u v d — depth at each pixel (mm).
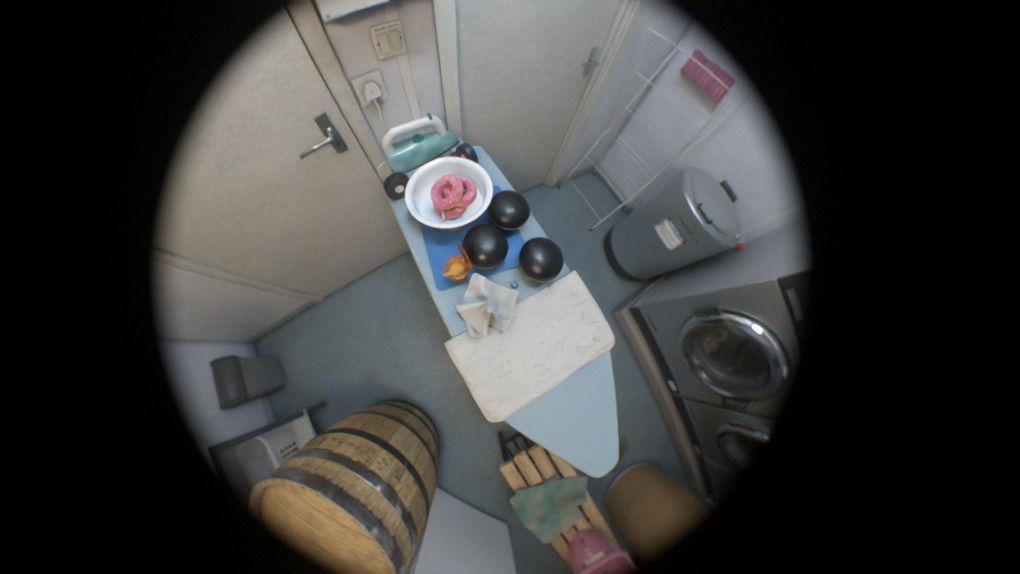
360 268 1304
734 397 601
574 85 811
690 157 932
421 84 514
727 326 599
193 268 467
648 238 1038
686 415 995
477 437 1149
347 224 894
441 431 1152
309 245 851
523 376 460
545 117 960
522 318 498
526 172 1398
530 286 523
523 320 497
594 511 661
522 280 527
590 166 1665
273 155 438
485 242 461
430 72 491
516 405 440
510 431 1164
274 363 1145
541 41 549
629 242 1199
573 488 696
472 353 467
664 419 1166
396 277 1415
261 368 1011
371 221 976
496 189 597
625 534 707
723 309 635
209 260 517
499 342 481
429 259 532
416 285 1404
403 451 694
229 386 741
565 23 495
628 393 1231
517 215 492
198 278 522
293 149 466
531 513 633
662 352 1087
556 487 696
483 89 674
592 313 499
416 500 548
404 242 1330
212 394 710
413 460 691
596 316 497
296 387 1164
